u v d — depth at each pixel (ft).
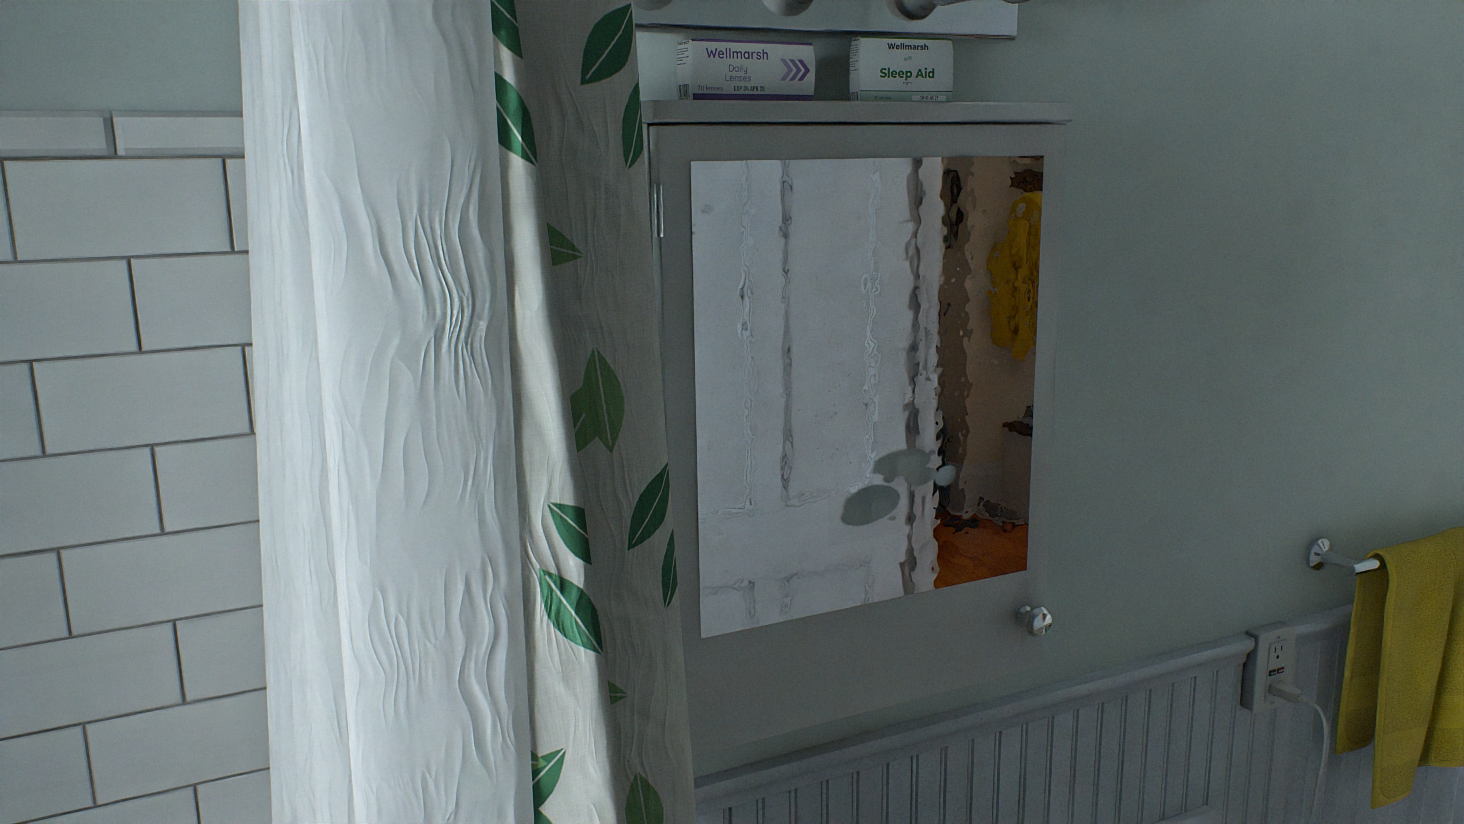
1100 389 4.696
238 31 3.098
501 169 1.621
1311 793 5.801
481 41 1.574
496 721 1.731
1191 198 4.722
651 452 1.921
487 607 1.697
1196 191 4.727
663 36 3.617
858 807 4.525
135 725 3.290
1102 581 4.903
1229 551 5.220
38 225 2.963
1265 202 4.912
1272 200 4.928
